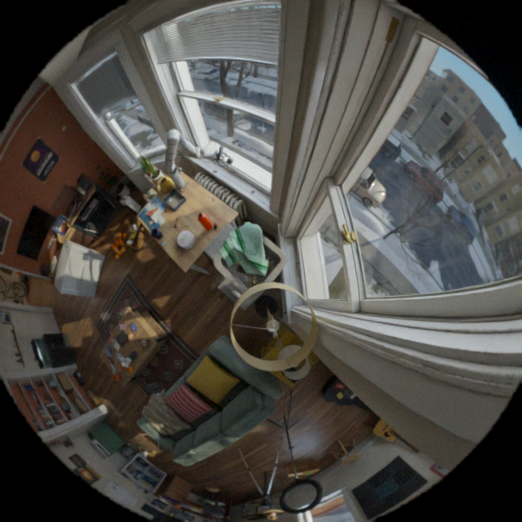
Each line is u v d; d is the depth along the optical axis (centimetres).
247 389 137.9
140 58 51.3
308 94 47.7
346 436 153.2
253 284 86.4
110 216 231.0
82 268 175.4
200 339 197.7
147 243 227.6
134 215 239.3
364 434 150.4
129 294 209.1
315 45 26.3
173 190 159.3
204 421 133.0
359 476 73.9
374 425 154.0
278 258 90.7
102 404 154.1
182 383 145.7
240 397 131.9
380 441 118.8
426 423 9.3
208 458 142.9
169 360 188.9
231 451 150.6
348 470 99.9
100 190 190.1
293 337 145.3
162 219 155.1
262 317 204.7
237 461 143.4
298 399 177.2
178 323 202.1
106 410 148.4
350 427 158.2
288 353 112.8
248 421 109.4
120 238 226.7
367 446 127.3
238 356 150.8
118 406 159.1
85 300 204.6
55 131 68.1
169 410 131.3
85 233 196.4
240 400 126.7
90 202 184.3
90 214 192.2
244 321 203.6
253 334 199.8
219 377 138.1
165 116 126.5
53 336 142.4
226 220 153.9
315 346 79.1
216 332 200.2
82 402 114.4
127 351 150.5
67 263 144.4
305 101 52.7
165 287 212.9
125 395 168.0
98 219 230.9
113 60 37.7
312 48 28.1
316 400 175.8
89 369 172.3
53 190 120.3
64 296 203.8
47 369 87.9
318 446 151.0
